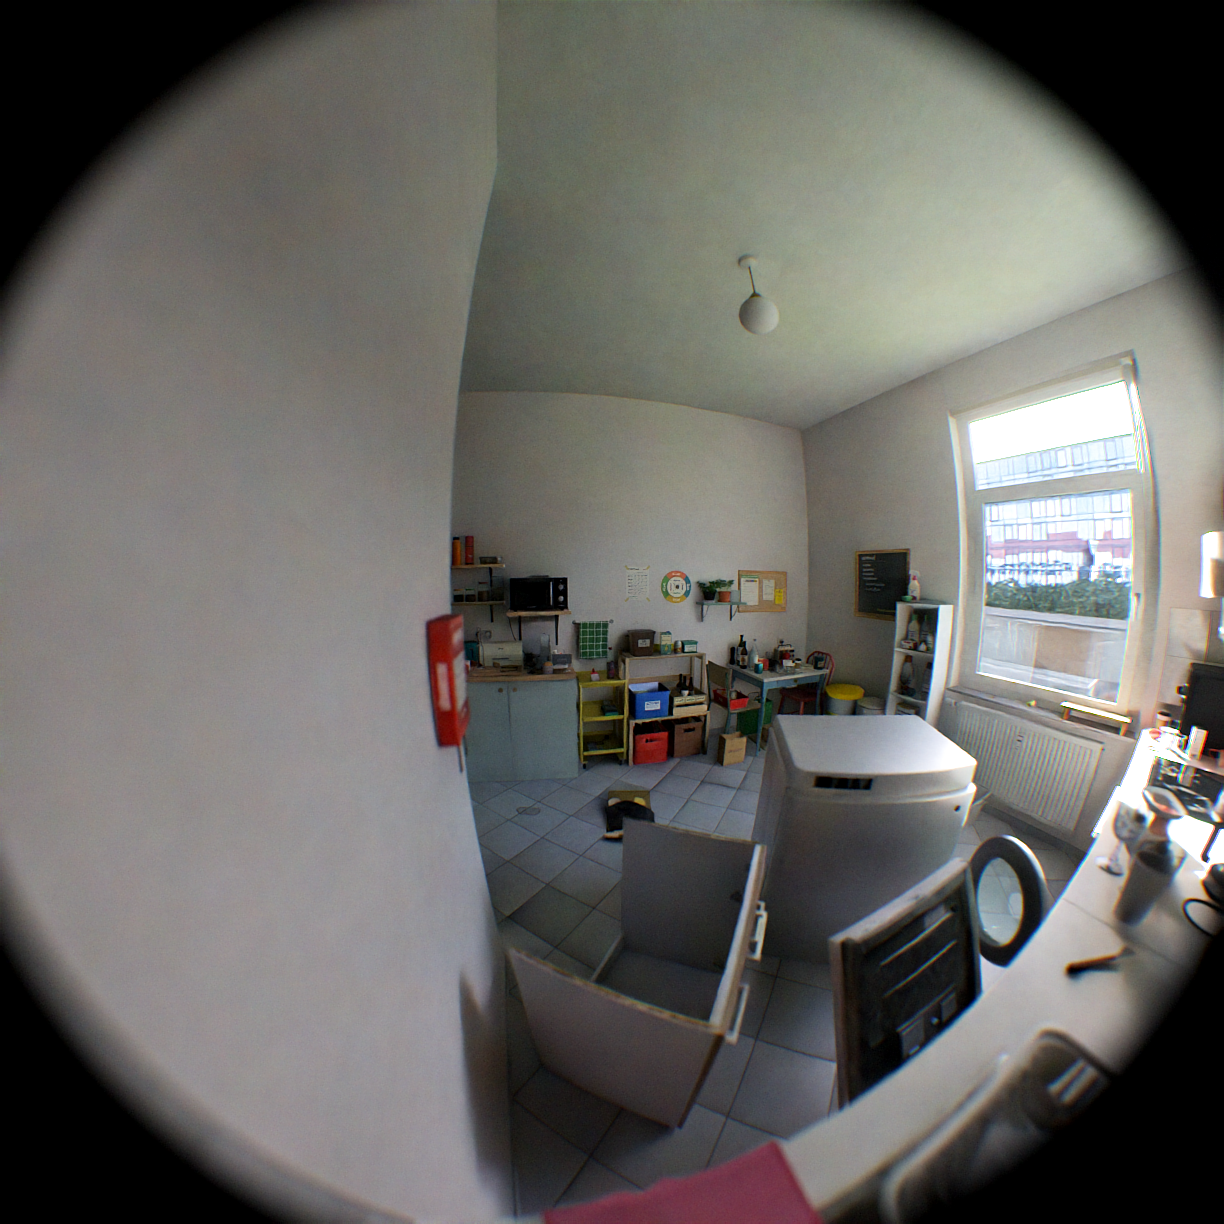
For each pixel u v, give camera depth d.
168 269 0.071
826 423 3.159
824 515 3.402
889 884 0.901
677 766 3.012
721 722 3.669
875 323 1.581
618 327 2.049
